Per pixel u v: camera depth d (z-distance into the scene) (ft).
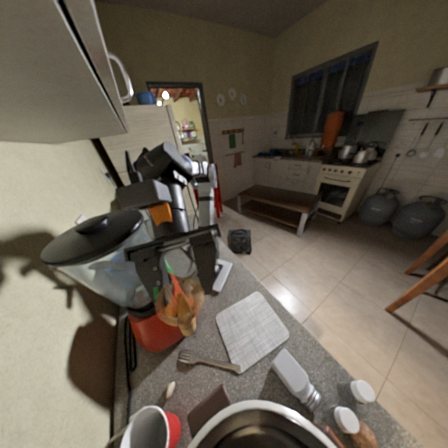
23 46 0.263
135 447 0.626
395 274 4.083
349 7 4.667
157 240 0.621
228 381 0.969
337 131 6.091
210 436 0.491
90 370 0.917
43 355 0.694
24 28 0.225
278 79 8.001
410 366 2.453
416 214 4.674
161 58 5.387
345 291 3.904
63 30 0.255
